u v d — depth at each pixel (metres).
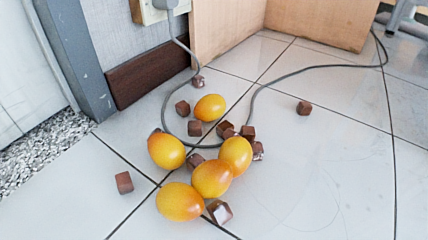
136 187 0.252
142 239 0.202
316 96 0.406
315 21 0.613
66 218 0.212
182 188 0.207
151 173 0.269
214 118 0.329
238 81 0.445
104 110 0.340
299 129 0.333
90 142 0.308
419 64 0.572
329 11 0.569
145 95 0.406
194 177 0.225
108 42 0.302
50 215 0.212
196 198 0.202
